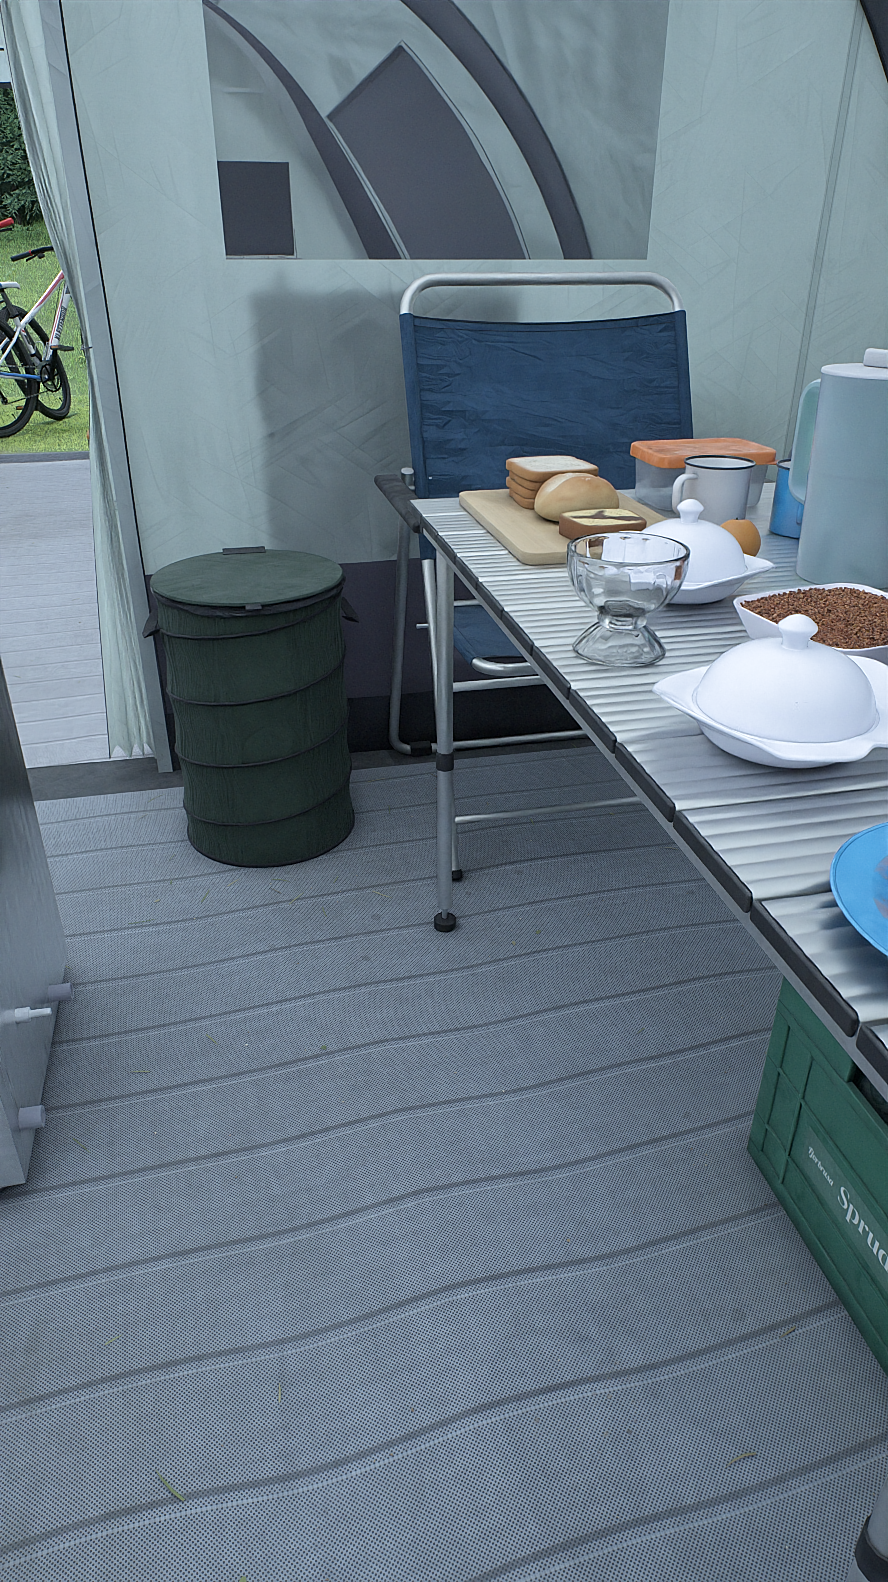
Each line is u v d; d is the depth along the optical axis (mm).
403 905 1748
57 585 3421
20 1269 1122
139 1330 1059
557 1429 971
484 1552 879
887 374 918
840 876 519
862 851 542
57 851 1904
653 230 1894
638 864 1867
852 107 1869
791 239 1961
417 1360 1031
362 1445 957
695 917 1718
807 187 1921
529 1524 898
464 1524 898
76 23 1567
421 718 2279
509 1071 1395
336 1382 1011
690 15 1742
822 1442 960
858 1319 1058
